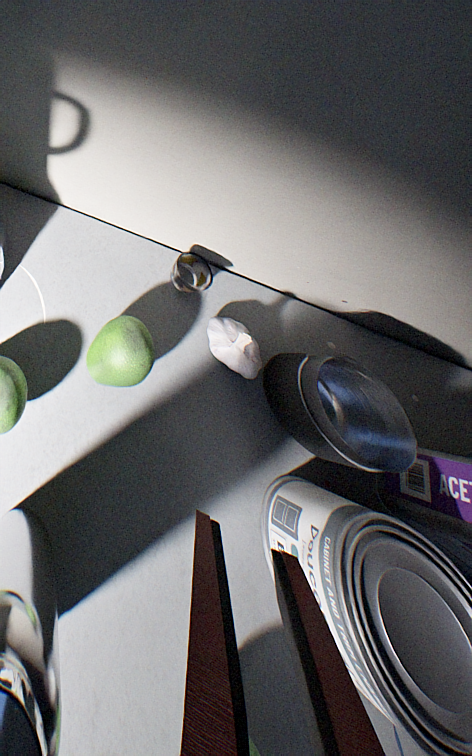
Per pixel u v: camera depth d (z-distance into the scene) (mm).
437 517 319
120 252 526
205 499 371
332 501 317
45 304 483
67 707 303
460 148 233
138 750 292
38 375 435
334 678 59
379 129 244
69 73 322
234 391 423
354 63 216
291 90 246
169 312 475
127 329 402
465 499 305
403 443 334
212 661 59
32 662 207
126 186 447
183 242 506
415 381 430
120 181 443
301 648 63
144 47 265
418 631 257
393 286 379
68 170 478
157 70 278
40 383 430
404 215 296
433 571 273
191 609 65
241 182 346
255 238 417
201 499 371
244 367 411
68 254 526
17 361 444
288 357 406
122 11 249
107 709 302
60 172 493
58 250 530
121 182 444
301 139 276
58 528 360
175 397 420
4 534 315
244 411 412
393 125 238
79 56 300
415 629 257
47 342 456
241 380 429
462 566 340
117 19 255
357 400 385
